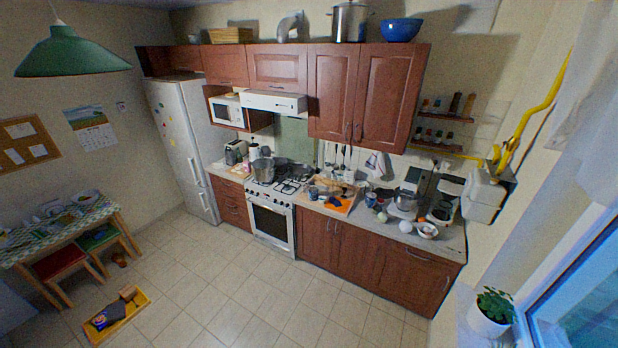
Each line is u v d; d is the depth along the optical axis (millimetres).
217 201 2754
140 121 2556
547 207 878
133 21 2264
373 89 1485
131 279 2270
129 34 2262
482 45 1357
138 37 2336
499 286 1132
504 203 1131
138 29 2318
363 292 2147
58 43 754
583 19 625
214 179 2557
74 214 2043
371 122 1593
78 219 1978
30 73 711
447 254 1448
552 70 1004
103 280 2194
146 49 2239
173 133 2375
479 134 1567
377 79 1445
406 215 1731
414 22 1270
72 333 1830
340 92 1608
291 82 1778
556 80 862
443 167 1773
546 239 930
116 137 2388
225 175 2345
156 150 2796
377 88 1470
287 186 2151
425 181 1917
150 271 2353
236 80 2044
